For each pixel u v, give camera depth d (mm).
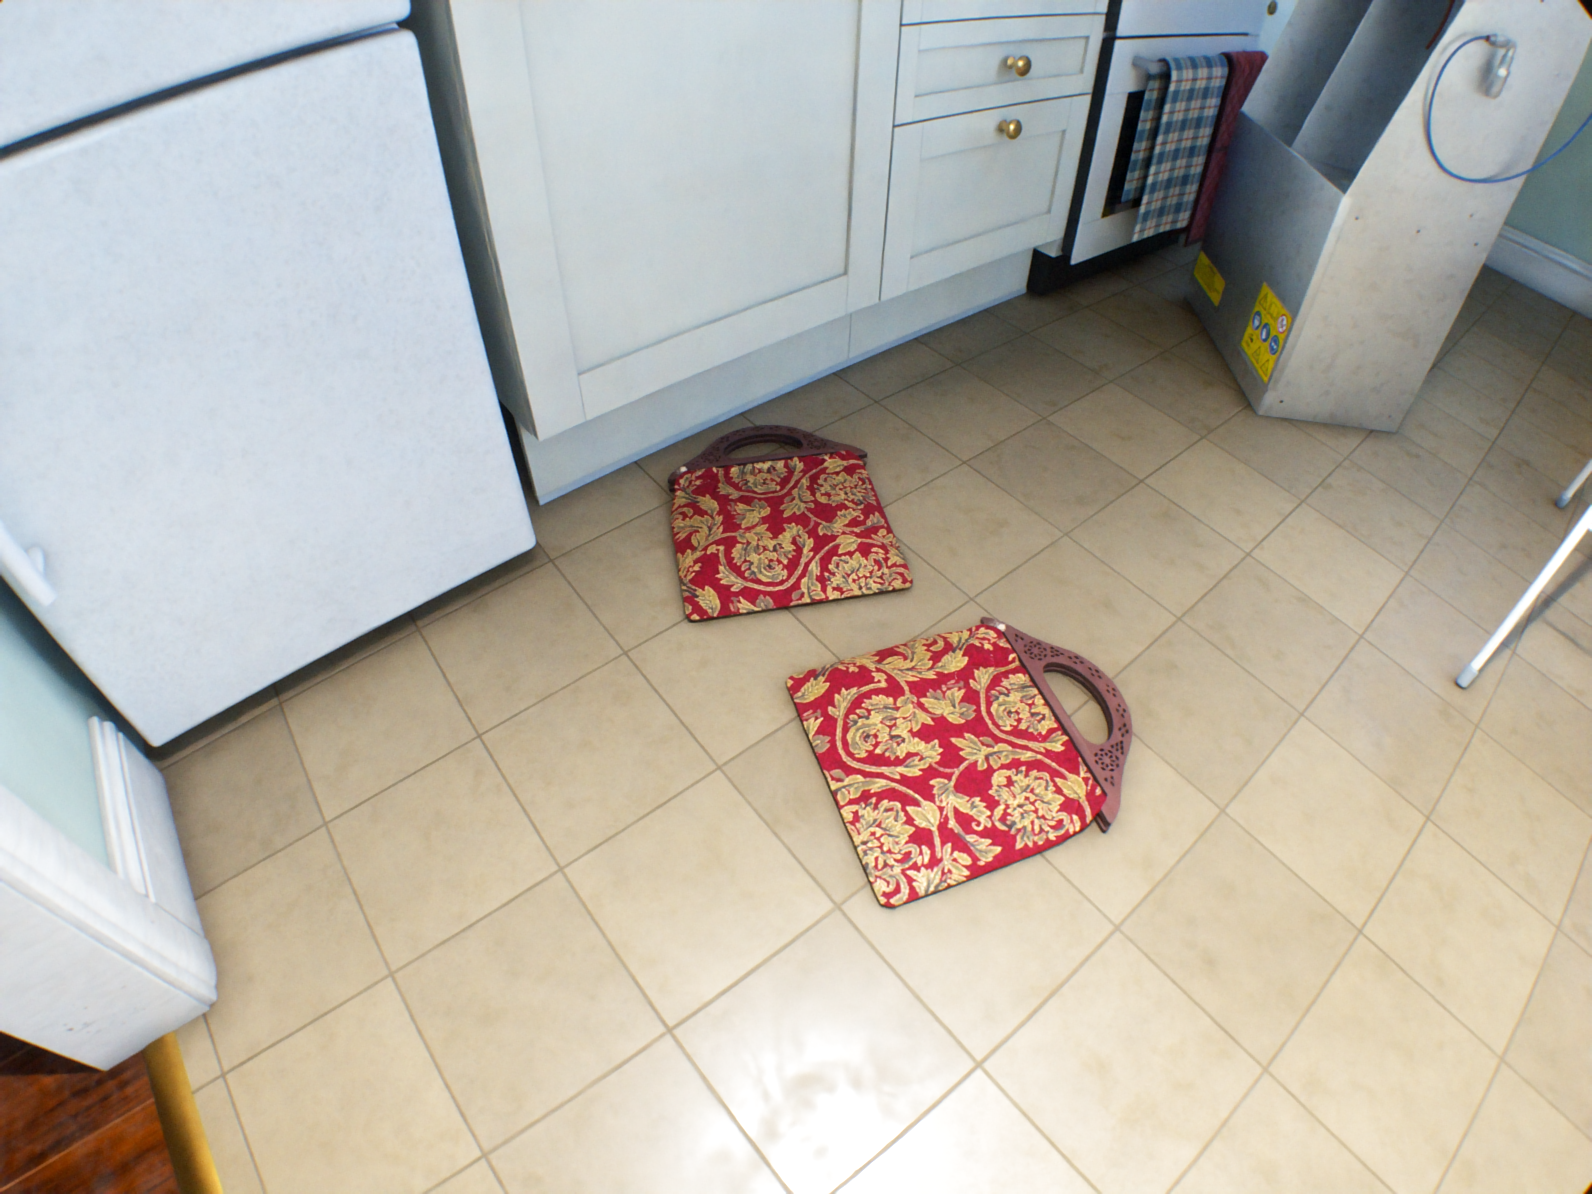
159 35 471
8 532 556
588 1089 660
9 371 530
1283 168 1215
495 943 749
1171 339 1531
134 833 693
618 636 1013
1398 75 1072
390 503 874
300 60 555
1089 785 845
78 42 437
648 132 870
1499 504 1218
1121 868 804
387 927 754
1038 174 1346
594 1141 630
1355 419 1339
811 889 795
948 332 1516
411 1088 649
